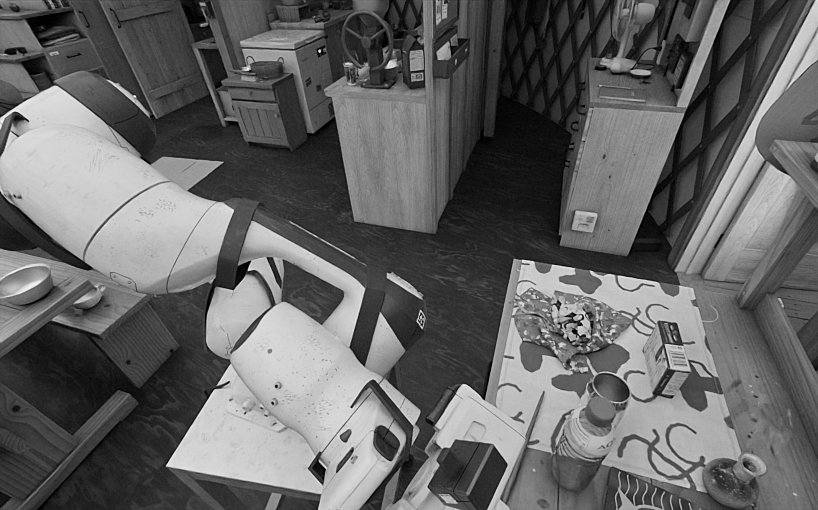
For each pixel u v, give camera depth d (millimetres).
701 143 2122
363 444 290
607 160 2052
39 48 3425
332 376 334
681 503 566
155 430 1634
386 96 2106
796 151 644
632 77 2164
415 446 1548
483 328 1990
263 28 3862
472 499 259
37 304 1166
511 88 4541
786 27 1516
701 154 2135
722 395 712
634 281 940
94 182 338
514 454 372
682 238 2170
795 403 691
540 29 3864
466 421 375
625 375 750
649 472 618
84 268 393
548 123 3993
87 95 409
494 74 3311
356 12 1912
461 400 393
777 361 755
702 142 2113
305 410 325
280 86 3368
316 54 3719
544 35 3710
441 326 2009
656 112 1844
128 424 1658
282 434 838
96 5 3775
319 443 323
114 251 344
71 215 333
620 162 2039
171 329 2054
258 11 3762
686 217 2300
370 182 2502
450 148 2666
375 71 2071
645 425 675
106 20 3879
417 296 444
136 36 4077
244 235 379
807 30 1459
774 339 775
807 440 648
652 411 694
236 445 823
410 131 2194
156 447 1579
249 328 351
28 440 1354
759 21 1731
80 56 3716
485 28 3103
